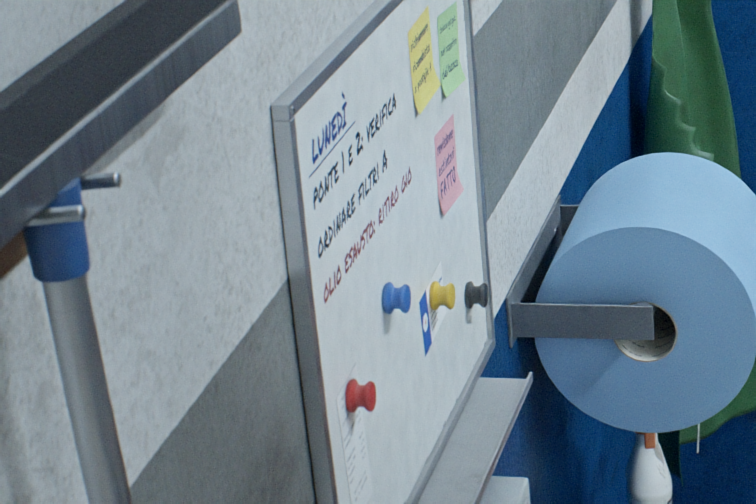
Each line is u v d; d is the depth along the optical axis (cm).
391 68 170.6
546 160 243.2
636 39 312.6
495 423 191.9
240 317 136.3
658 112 301.7
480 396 197.5
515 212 225.9
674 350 224.9
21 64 101.7
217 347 131.7
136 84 105.1
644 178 234.9
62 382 98.8
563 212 250.0
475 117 200.0
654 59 300.9
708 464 367.1
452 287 184.4
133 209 117.3
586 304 220.9
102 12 112.3
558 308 221.2
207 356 129.8
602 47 281.9
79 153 97.7
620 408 228.1
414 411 178.7
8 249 97.8
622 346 226.4
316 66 150.5
